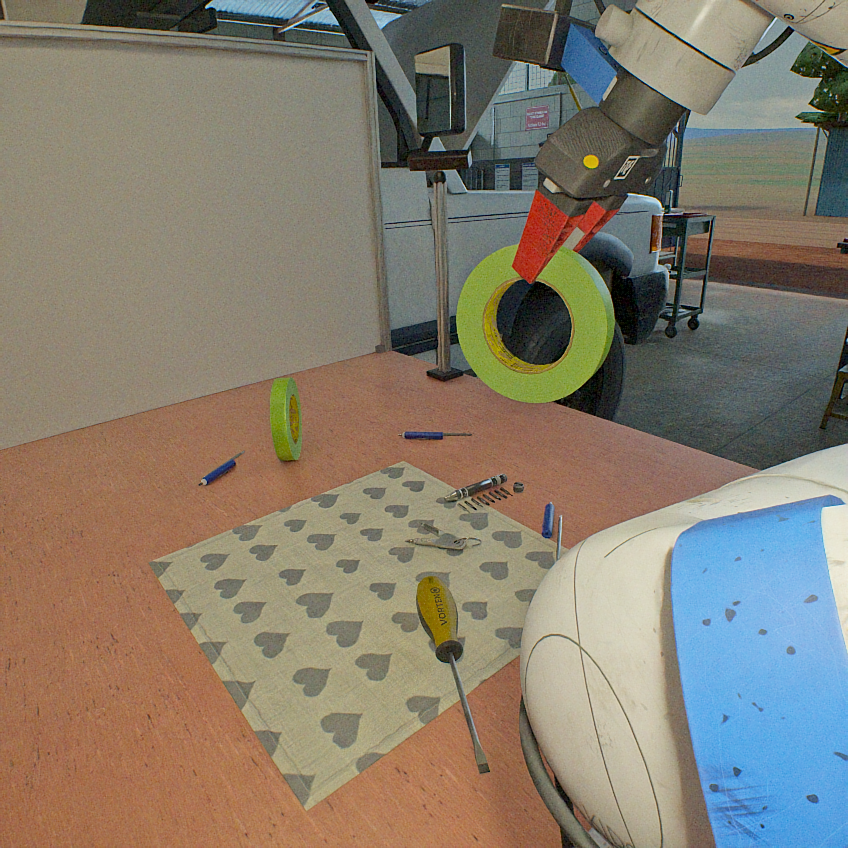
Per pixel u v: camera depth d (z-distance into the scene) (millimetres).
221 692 494
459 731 452
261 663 523
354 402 1145
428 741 444
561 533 702
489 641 540
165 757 435
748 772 78
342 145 1251
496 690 488
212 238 1130
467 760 428
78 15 2032
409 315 1604
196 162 1069
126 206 1014
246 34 7649
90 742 447
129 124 977
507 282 462
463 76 1276
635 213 2176
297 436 928
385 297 1426
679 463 858
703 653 86
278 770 424
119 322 1063
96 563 674
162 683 504
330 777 417
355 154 1278
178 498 813
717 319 4804
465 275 1695
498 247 1752
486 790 405
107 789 409
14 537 729
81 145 940
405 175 1499
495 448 929
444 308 1207
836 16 237
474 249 1691
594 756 126
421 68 1322
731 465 845
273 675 510
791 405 2998
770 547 86
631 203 2146
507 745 438
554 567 157
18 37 839
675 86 321
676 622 90
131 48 943
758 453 2501
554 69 400
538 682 149
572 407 2324
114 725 462
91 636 560
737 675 81
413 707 474
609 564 129
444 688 491
